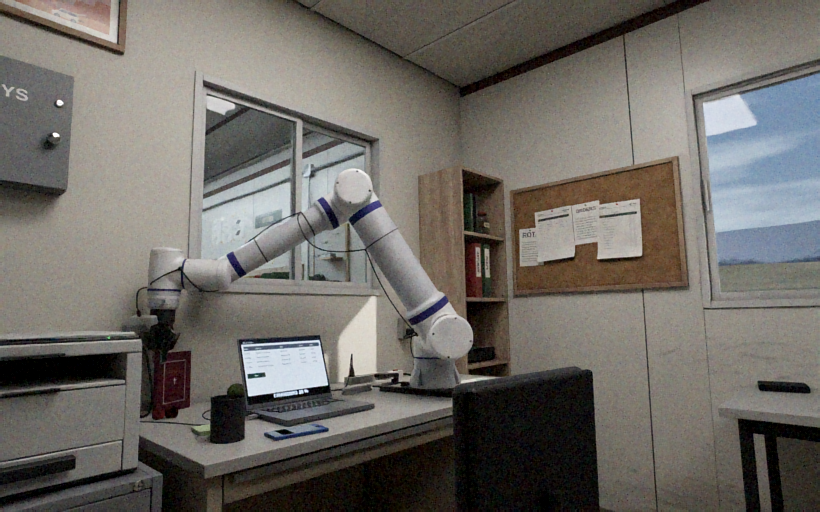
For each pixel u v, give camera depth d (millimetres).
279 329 2036
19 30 1474
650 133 2325
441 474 1920
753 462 1488
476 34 2540
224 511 1726
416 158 2781
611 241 2396
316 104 2287
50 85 1440
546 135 2708
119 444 1053
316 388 1691
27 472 917
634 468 2265
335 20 2394
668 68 2288
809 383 1856
